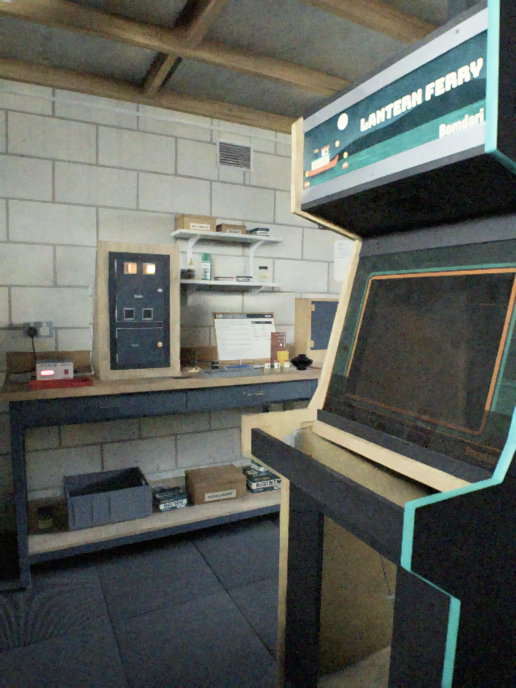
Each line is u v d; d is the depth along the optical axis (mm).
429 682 771
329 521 1272
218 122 2722
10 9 1643
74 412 1941
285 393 2427
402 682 831
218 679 1473
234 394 2288
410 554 629
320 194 1053
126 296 2156
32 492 2434
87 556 2199
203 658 1565
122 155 2486
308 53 2117
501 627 758
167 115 2578
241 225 2687
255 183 2872
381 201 975
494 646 755
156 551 2265
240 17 1843
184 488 2631
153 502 2401
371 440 1020
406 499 1408
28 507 2330
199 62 2218
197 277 2756
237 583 2013
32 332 2307
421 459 888
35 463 2427
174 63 2306
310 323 2854
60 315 2420
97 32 1798
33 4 1676
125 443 2647
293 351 3100
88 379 2061
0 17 1814
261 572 2102
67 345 2450
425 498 648
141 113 2489
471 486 690
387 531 698
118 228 2515
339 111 977
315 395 1219
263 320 2935
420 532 632
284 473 983
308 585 1124
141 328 2204
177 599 1892
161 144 2579
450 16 1476
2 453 2347
